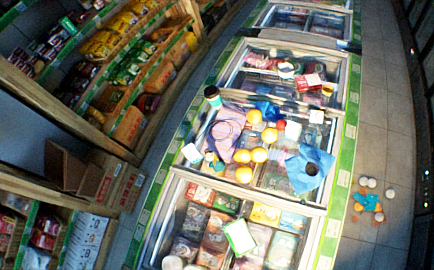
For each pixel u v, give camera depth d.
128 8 1.401
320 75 1.294
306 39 1.287
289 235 1.069
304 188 0.914
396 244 1.508
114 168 1.519
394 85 2.104
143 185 1.898
